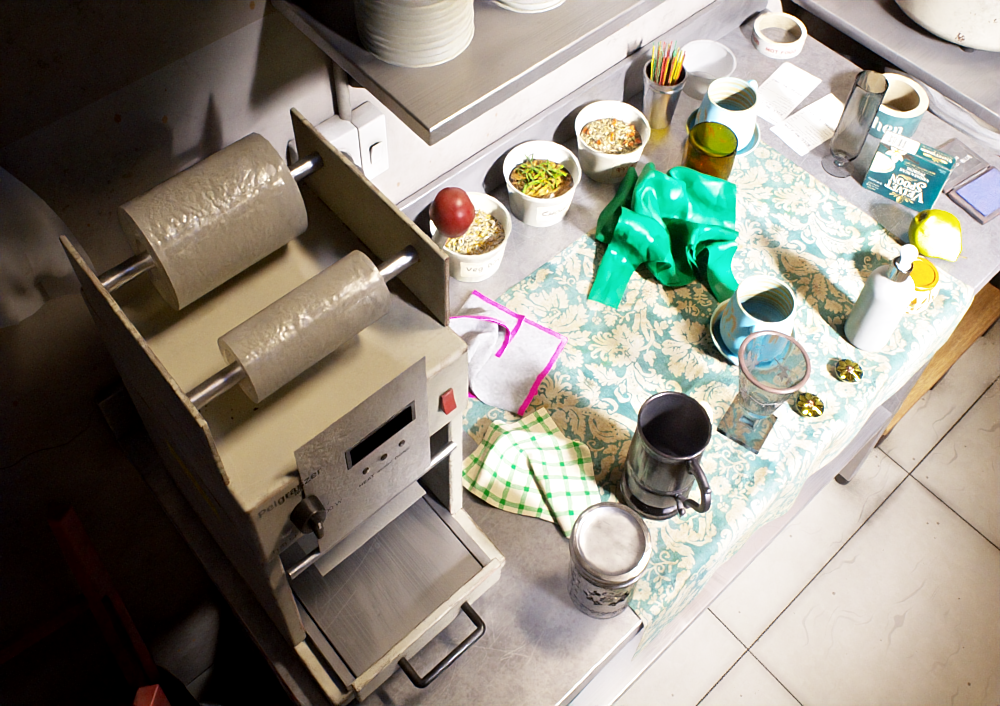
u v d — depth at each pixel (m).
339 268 0.801
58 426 1.142
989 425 2.269
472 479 1.180
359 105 1.170
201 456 0.804
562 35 0.932
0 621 1.290
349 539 0.994
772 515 1.277
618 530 1.017
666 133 1.551
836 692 1.907
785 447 1.220
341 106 1.126
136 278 0.906
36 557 1.261
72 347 1.081
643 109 1.544
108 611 1.199
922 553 2.080
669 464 1.055
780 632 1.975
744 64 1.653
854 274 1.387
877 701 1.899
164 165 1.016
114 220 1.014
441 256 0.810
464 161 1.391
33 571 1.274
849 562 2.065
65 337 1.065
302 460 0.780
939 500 2.153
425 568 1.074
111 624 1.253
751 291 1.293
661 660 1.938
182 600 1.594
